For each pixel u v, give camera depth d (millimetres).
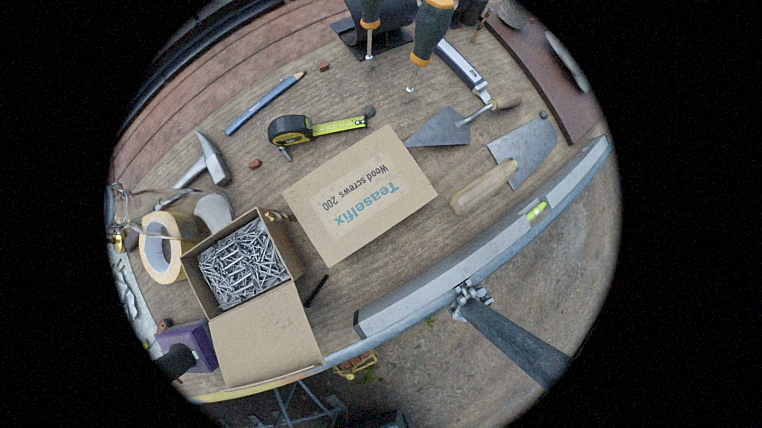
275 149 368
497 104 324
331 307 355
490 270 478
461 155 367
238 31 1232
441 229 361
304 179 290
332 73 375
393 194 288
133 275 352
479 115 347
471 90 374
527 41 365
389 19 303
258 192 364
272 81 375
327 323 353
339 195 288
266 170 366
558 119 362
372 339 470
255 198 364
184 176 349
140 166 1181
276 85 374
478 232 361
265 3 1212
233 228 317
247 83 1204
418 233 361
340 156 291
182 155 368
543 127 369
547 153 366
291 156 367
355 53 373
